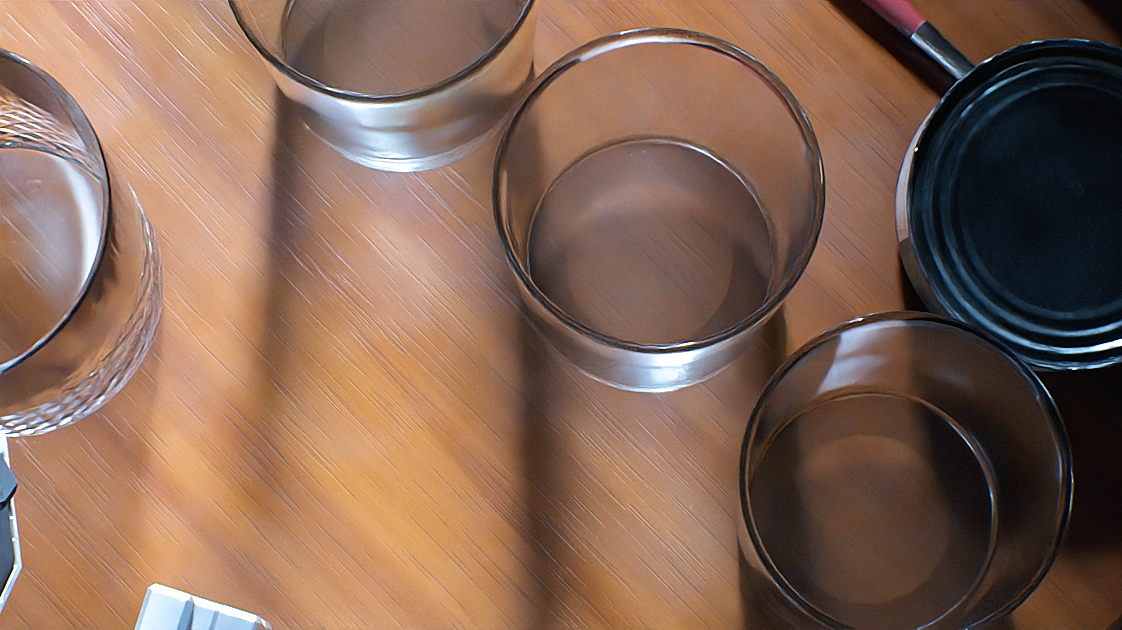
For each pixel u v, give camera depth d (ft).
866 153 2.385
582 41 2.408
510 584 2.322
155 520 2.338
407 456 2.344
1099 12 2.405
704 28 2.408
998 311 2.252
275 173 2.392
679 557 2.324
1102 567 2.315
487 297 2.368
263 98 2.404
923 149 2.259
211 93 2.406
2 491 1.662
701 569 2.322
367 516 2.335
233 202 2.388
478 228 2.379
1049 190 2.261
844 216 2.375
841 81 2.397
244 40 2.414
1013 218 2.259
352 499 2.338
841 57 2.401
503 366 2.357
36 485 2.345
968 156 2.261
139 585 2.328
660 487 2.335
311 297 2.371
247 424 2.352
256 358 2.362
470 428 2.348
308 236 2.381
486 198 2.384
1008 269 2.257
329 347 2.363
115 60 2.413
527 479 2.339
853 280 2.365
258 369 2.360
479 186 2.386
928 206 2.259
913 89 2.395
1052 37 2.401
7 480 1.677
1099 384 2.344
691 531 2.328
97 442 2.351
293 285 2.373
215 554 2.332
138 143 2.399
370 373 2.358
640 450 2.341
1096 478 2.329
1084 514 2.324
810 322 2.359
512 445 2.344
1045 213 2.260
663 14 2.411
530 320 2.364
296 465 2.344
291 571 2.328
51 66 2.414
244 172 2.392
